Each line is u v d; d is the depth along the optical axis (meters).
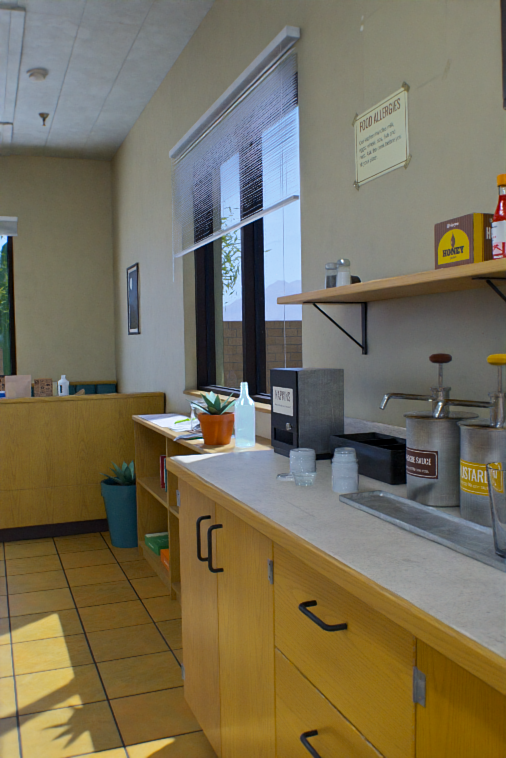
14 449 4.377
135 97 4.814
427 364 1.884
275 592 1.438
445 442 1.437
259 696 1.549
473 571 1.039
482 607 0.897
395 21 1.958
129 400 4.627
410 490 1.497
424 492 1.461
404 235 1.964
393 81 1.982
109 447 4.592
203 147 3.587
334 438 1.950
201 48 3.702
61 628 3.041
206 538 1.897
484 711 0.819
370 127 2.108
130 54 4.085
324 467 1.940
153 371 5.045
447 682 0.888
